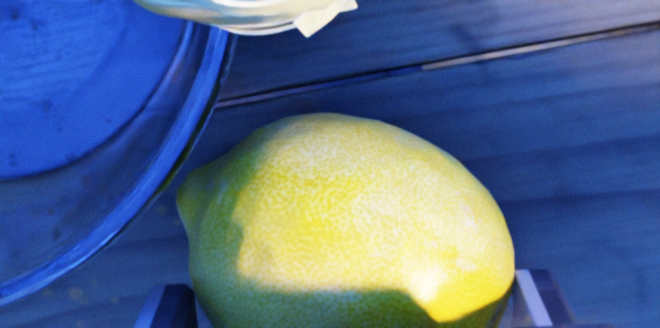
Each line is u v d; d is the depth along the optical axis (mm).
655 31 302
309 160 263
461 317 261
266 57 313
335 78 313
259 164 266
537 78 306
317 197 257
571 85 305
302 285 255
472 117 308
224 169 273
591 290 307
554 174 307
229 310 266
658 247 305
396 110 310
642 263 305
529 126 307
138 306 322
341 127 271
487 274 265
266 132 276
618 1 302
